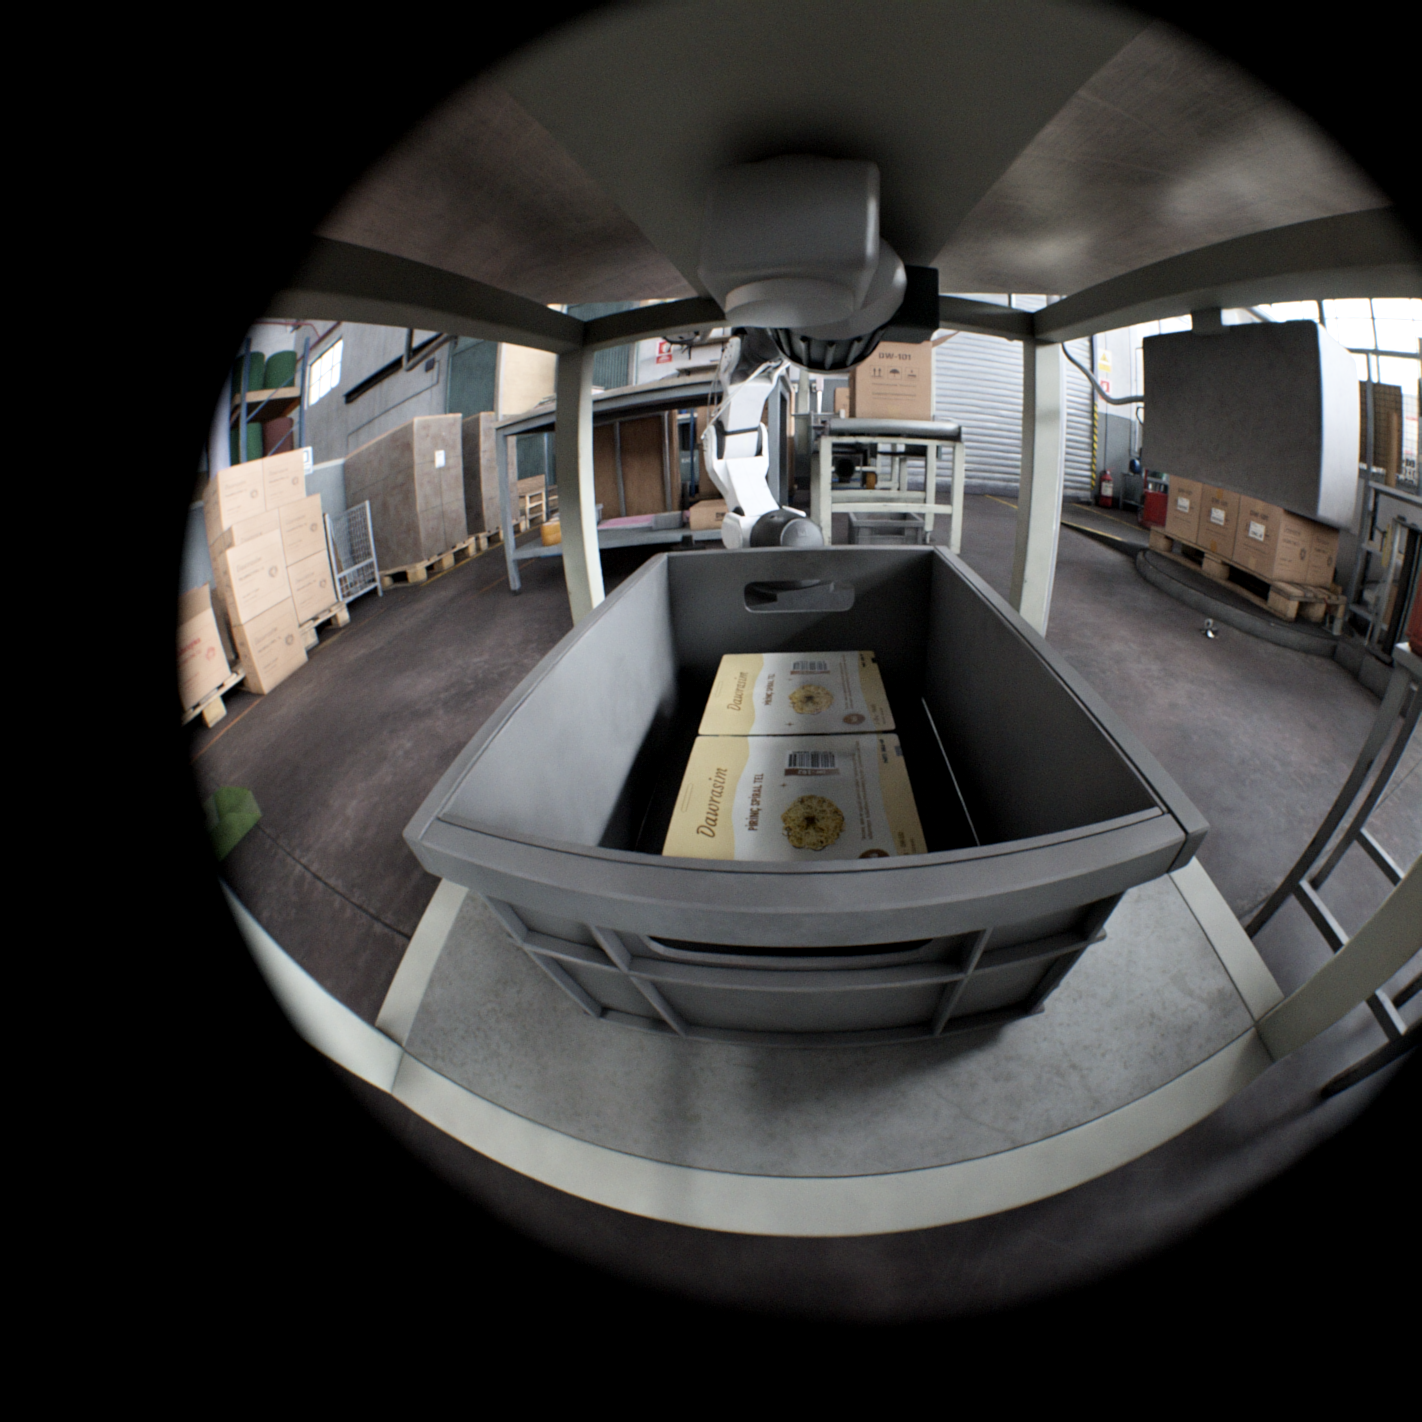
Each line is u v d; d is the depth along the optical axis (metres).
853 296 0.214
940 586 0.446
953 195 0.192
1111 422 4.739
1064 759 0.211
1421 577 0.181
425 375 3.288
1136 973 0.204
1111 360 4.404
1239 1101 0.161
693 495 2.850
